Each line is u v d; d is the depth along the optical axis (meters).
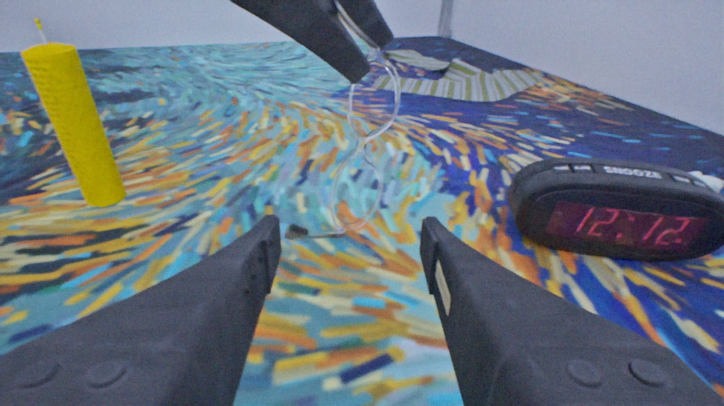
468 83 0.639
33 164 0.375
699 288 0.276
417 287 0.264
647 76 0.596
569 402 0.052
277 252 0.122
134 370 0.055
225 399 0.075
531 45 0.779
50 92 0.269
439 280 0.103
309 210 0.333
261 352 0.217
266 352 0.217
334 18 0.195
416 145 0.452
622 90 0.634
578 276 0.280
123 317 0.066
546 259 0.294
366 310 0.245
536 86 0.675
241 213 0.325
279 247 0.125
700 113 0.543
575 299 0.261
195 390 0.060
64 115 0.277
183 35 0.792
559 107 0.588
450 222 0.328
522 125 0.520
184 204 0.331
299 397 0.196
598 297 0.264
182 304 0.071
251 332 0.094
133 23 0.748
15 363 0.056
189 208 0.327
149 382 0.054
